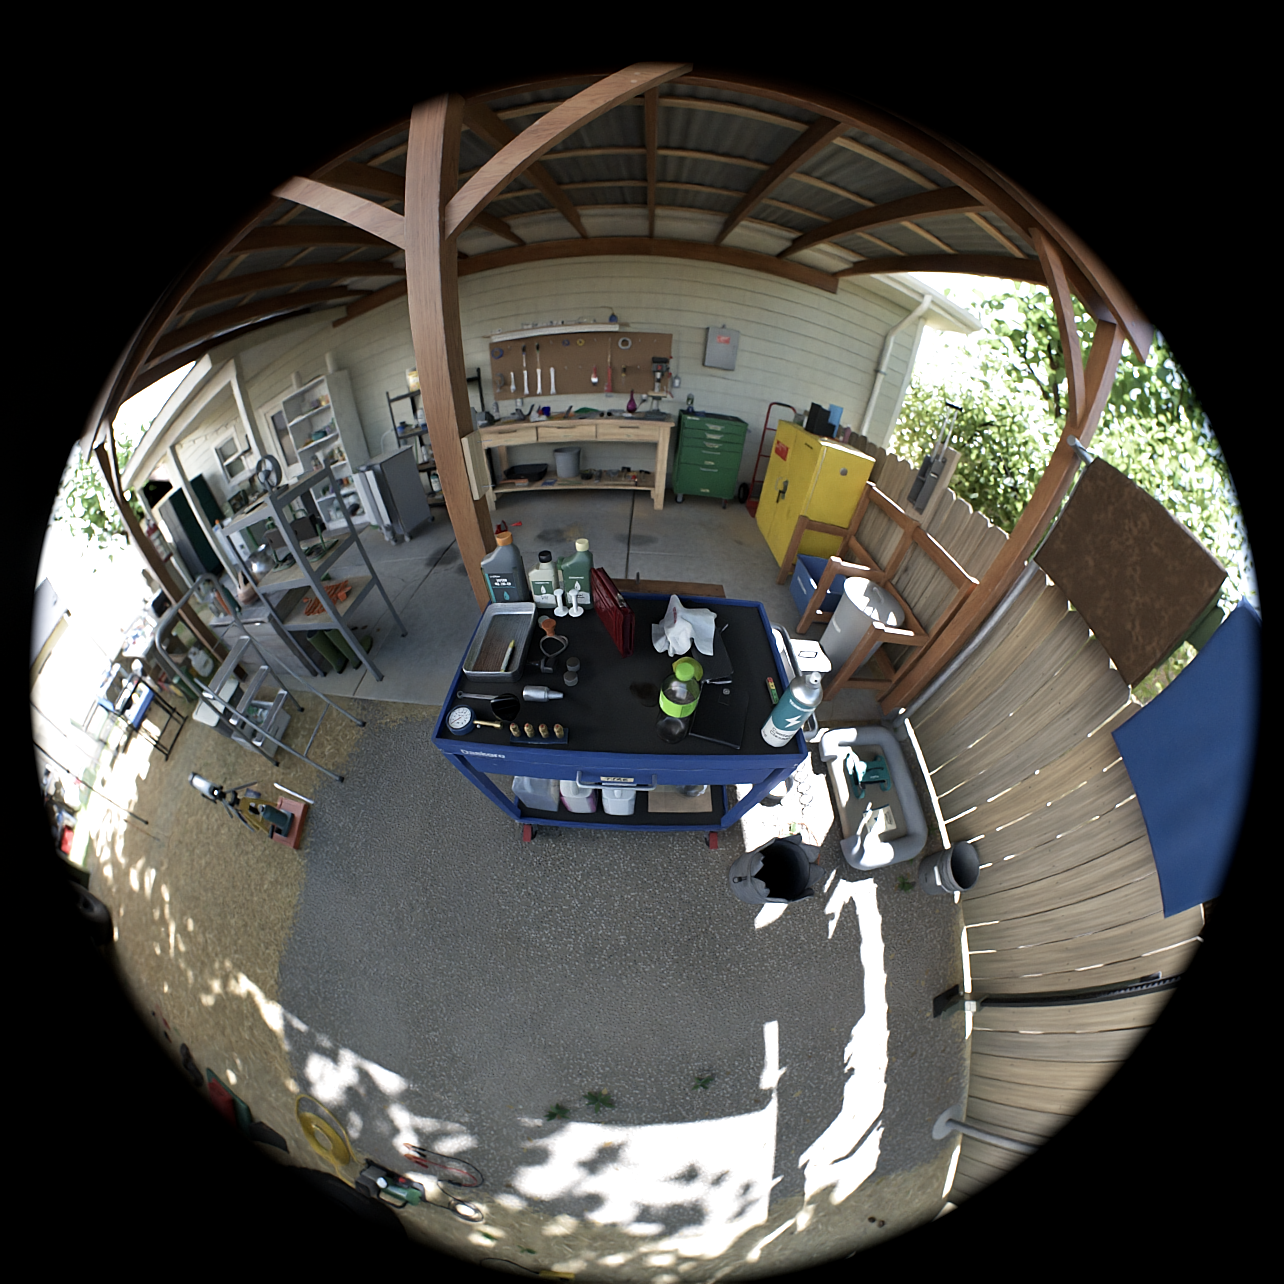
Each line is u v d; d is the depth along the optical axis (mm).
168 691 1231
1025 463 1344
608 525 2824
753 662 807
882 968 853
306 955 653
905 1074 467
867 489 1714
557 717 680
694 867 1194
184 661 1197
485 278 1471
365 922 857
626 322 1878
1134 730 247
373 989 679
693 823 1138
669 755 629
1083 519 373
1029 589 800
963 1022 548
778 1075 610
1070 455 371
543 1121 458
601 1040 734
